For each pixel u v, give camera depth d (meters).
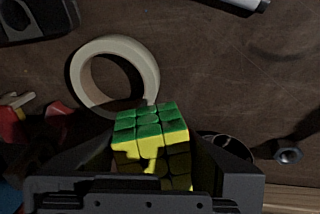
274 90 0.237
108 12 0.224
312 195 0.291
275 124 0.259
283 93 0.237
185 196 0.082
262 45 0.214
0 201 0.622
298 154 0.257
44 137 0.353
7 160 0.410
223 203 0.088
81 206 0.084
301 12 0.193
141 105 0.251
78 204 0.086
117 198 0.082
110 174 0.095
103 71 0.264
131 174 0.096
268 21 0.202
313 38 0.202
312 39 0.203
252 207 0.102
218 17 0.208
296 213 0.281
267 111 0.252
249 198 0.102
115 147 0.146
